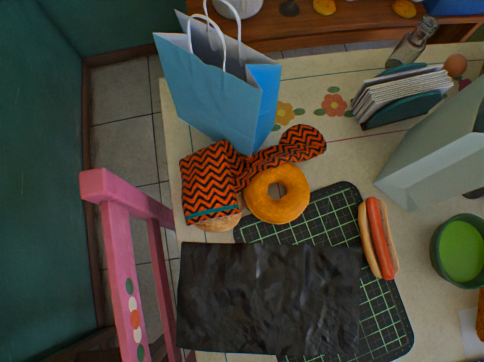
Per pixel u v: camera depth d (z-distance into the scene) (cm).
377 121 50.9
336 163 52.7
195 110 47.6
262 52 129.5
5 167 75.9
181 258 48.9
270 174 48.6
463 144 30.9
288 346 45.3
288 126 54.2
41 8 102.2
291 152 51.1
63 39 118.8
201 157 49.4
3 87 78.3
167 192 128.9
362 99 48.7
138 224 125.9
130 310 36.5
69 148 115.1
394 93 46.2
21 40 88.6
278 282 47.5
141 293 119.7
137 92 139.5
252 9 92.1
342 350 45.2
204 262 48.3
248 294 46.7
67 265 99.4
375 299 47.3
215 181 48.2
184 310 46.8
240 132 45.4
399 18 96.7
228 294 46.9
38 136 94.3
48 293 85.3
